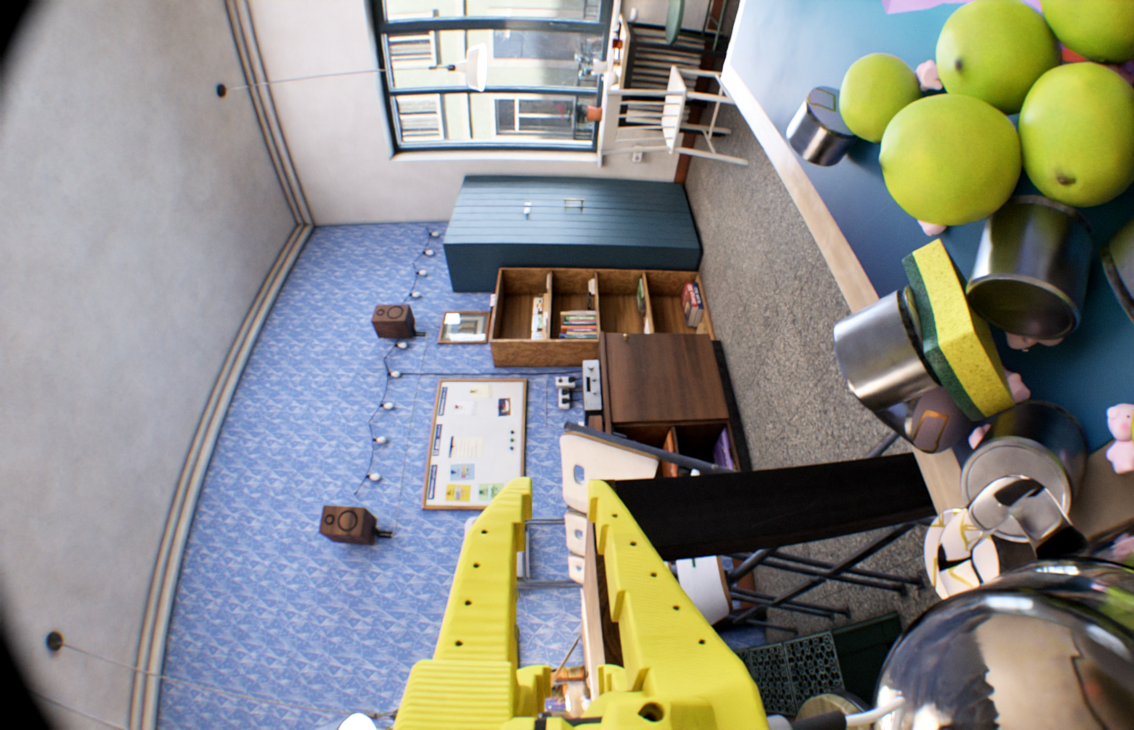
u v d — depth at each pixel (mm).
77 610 988
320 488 2287
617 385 2670
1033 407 203
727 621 2237
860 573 1211
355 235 3612
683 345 2942
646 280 3569
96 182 1253
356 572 2064
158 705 1225
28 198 864
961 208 184
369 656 1817
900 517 630
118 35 1136
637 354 2834
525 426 2844
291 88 2595
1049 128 149
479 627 81
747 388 2650
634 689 87
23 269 887
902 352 225
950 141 169
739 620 1881
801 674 1385
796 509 574
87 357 1292
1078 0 125
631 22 2681
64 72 891
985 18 164
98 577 1173
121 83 1261
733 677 78
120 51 1186
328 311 3067
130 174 1479
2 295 785
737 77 695
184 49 1651
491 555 98
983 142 164
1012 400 213
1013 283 180
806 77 481
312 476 2315
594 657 683
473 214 3267
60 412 1106
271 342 2790
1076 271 166
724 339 3036
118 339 1509
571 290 3535
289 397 2578
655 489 561
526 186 3588
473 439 2703
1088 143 137
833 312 1773
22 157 789
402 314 2901
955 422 272
